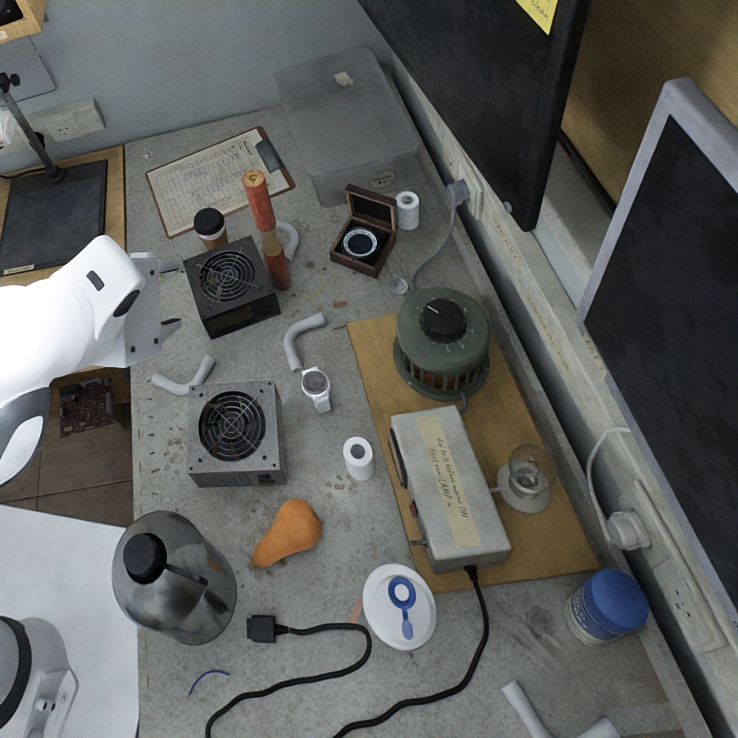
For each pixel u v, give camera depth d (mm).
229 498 1056
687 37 497
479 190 1029
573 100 699
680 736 760
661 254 374
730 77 463
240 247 1279
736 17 444
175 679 915
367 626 901
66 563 1093
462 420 942
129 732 923
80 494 1876
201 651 929
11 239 1544
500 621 869
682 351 374
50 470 1945
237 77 1593
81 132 1627
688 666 792
